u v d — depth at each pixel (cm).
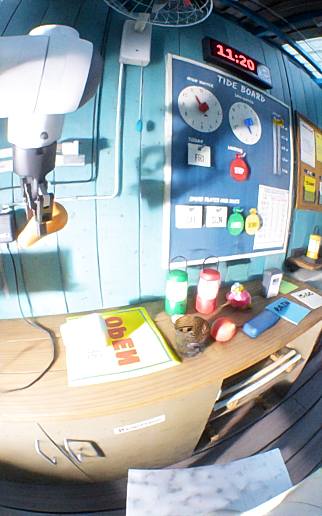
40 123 21.0
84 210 61.6
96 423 36.9
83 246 64.7
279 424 85.4
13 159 24.3
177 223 71.2
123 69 50.6
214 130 67.4
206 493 23.2
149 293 78.7
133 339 56.8
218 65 59.4
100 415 34.3
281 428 82.0
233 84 63.8
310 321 60.6
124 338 57.0
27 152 23.4
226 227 81.6
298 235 107.2
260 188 83.0
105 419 37.3
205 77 59.2
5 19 22.2
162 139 63.6
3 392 31.4
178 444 56.3
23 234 33.8
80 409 33.0
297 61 112.3
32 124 20.4
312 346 82.9
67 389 37.5
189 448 62.5
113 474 52.2
